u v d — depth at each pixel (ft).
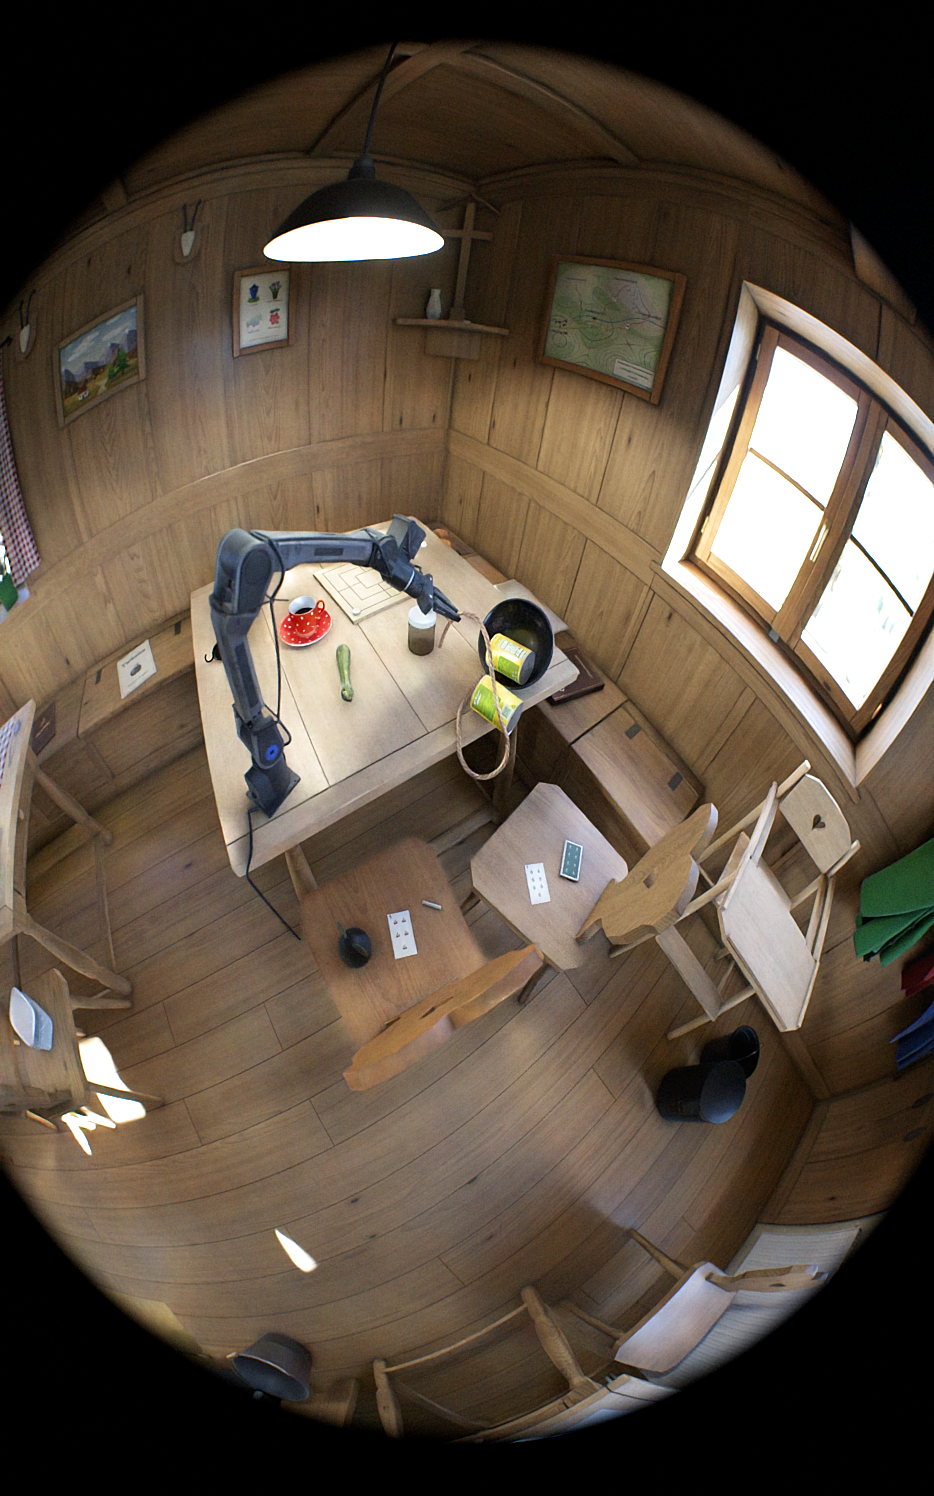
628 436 3.346
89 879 3.486
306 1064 3.152
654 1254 1.491
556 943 2.913
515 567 5.822
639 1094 3.222
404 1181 2.553
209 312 2.276
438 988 2.616
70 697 3.480
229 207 1.205
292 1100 2.872
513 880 3.202
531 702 3.103
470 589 3.865
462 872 4.759
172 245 1.130
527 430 4.494
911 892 1.299
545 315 3.217
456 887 4.635
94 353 1.386
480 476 5.651
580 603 4.998
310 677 2.879
